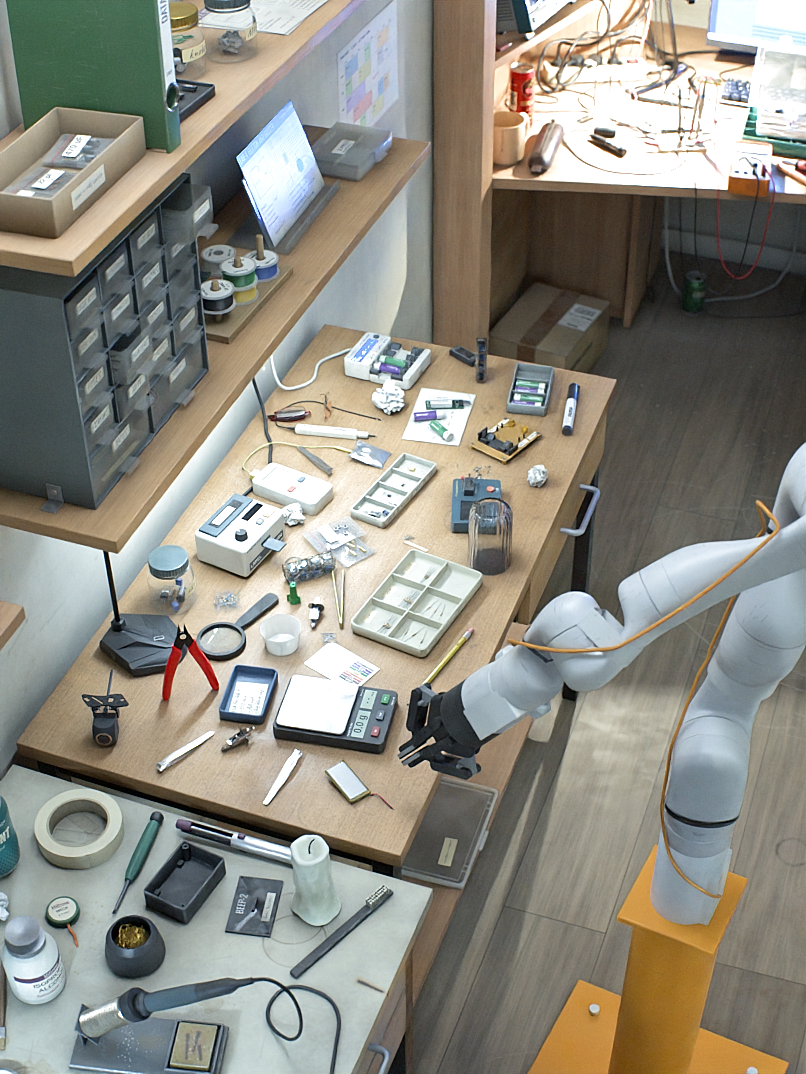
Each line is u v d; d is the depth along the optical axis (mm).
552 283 4261
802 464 1571
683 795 1851
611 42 3761
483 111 3174
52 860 1902
